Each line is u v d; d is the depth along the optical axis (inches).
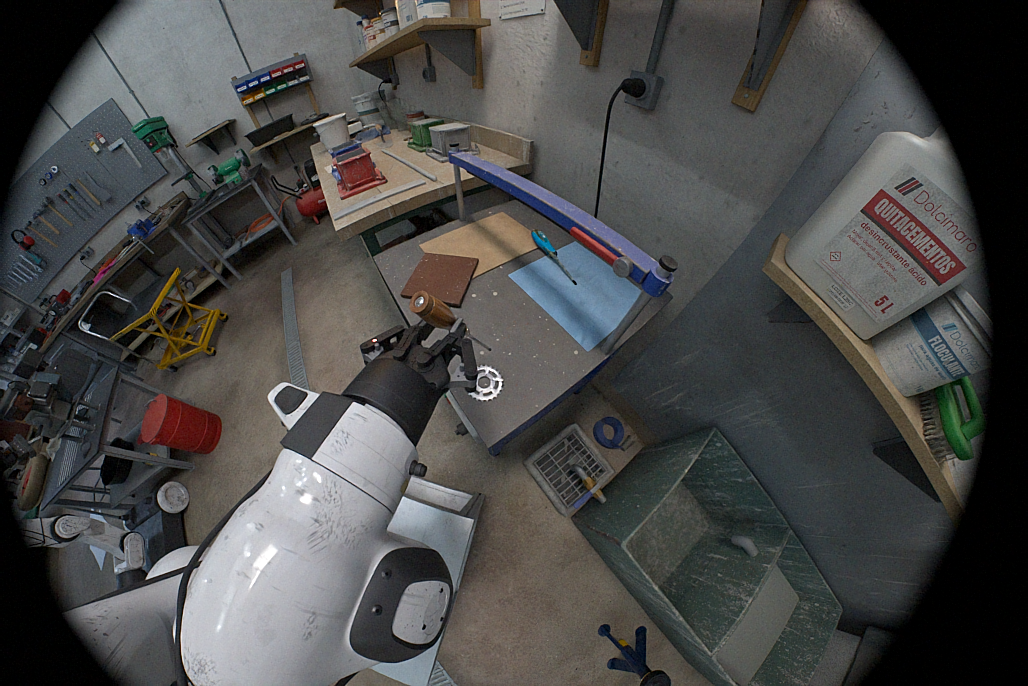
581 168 23.89
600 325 19.10
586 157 22.40
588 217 13.10
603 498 30.24
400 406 6.38
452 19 15.18
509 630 25.31
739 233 13.74
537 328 19.13
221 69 30.56
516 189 15.51
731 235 14.44
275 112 51.94
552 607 27.05
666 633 19.22
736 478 21.38
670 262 9.79
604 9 9.65
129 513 20.65
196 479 34.53
